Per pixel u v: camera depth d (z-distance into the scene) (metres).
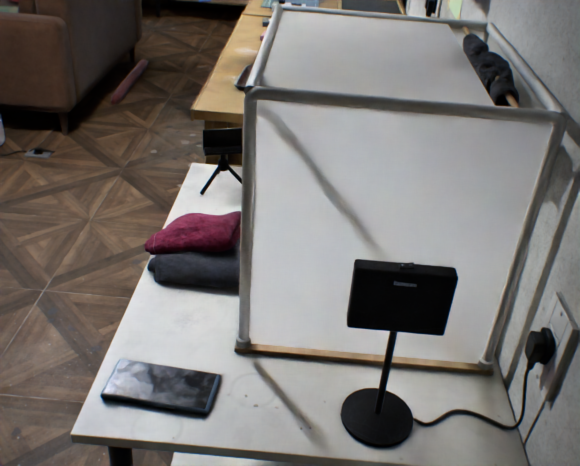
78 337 2.016
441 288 0.728
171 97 3.829
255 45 1.903
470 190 0.799
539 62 0.920
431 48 0.953
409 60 0.893
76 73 3.196
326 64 0.851
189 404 0.851
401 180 0.797
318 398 0.889
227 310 1.037
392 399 0.886
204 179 1.414
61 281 2.251
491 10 1.209
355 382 0.920
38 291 2.195
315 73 0.816
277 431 0.835
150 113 3.598
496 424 0.868
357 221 0.833
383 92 0.773
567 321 0.728
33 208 2.652
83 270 2.315
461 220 0.823
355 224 0.835
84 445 1.673
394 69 0.853
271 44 0.907
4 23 2.927
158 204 2.750
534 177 0.784
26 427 1.709
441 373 0.948
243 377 0.913
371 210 0.823
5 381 1.840
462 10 1.463
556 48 0.859
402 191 0.805
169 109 3.667
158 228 2.588
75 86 3.209
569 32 0.818
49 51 2.981
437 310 0.746
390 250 0.854
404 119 0.753
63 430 1.709
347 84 0.788
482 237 0.835
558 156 0.819
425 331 0.764
